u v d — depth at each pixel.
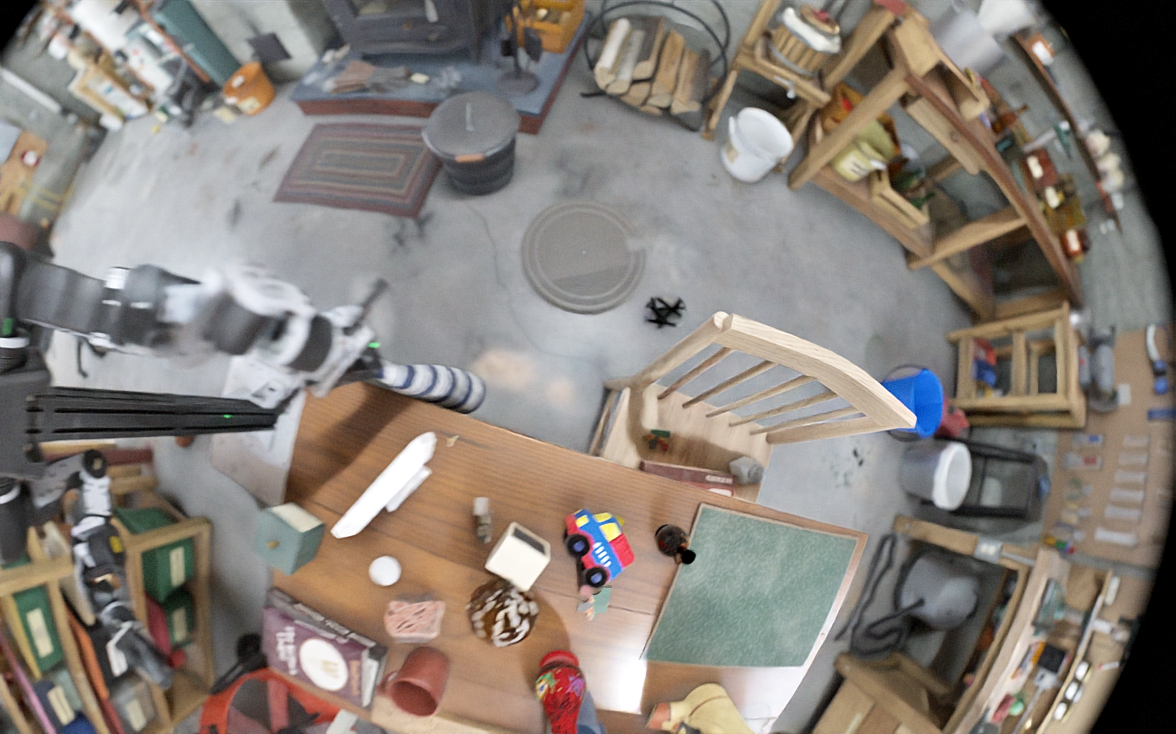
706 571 0.518
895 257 1.291
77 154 1.278
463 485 0.531
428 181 1.300
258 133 1.331
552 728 0.360
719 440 0.814
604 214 1.285
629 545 0.493
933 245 1.089
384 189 1.300
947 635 0.946
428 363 1.281
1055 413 0.636
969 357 1.093
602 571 0.476
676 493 0.529
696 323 1.282
